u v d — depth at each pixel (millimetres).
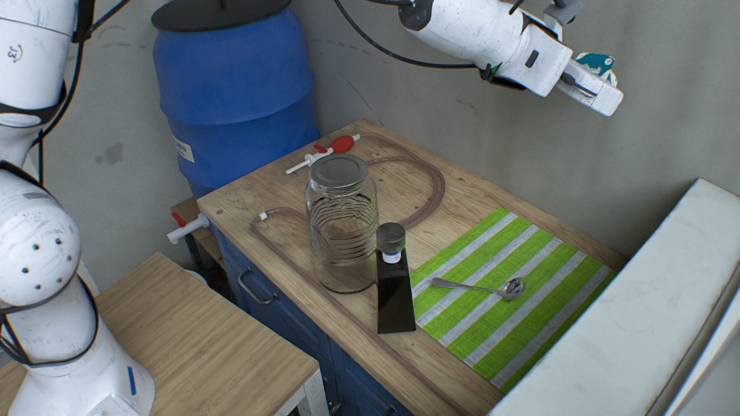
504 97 926
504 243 911
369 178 743
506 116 944
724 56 595
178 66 1050
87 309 542
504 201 1005
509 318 782
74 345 523
